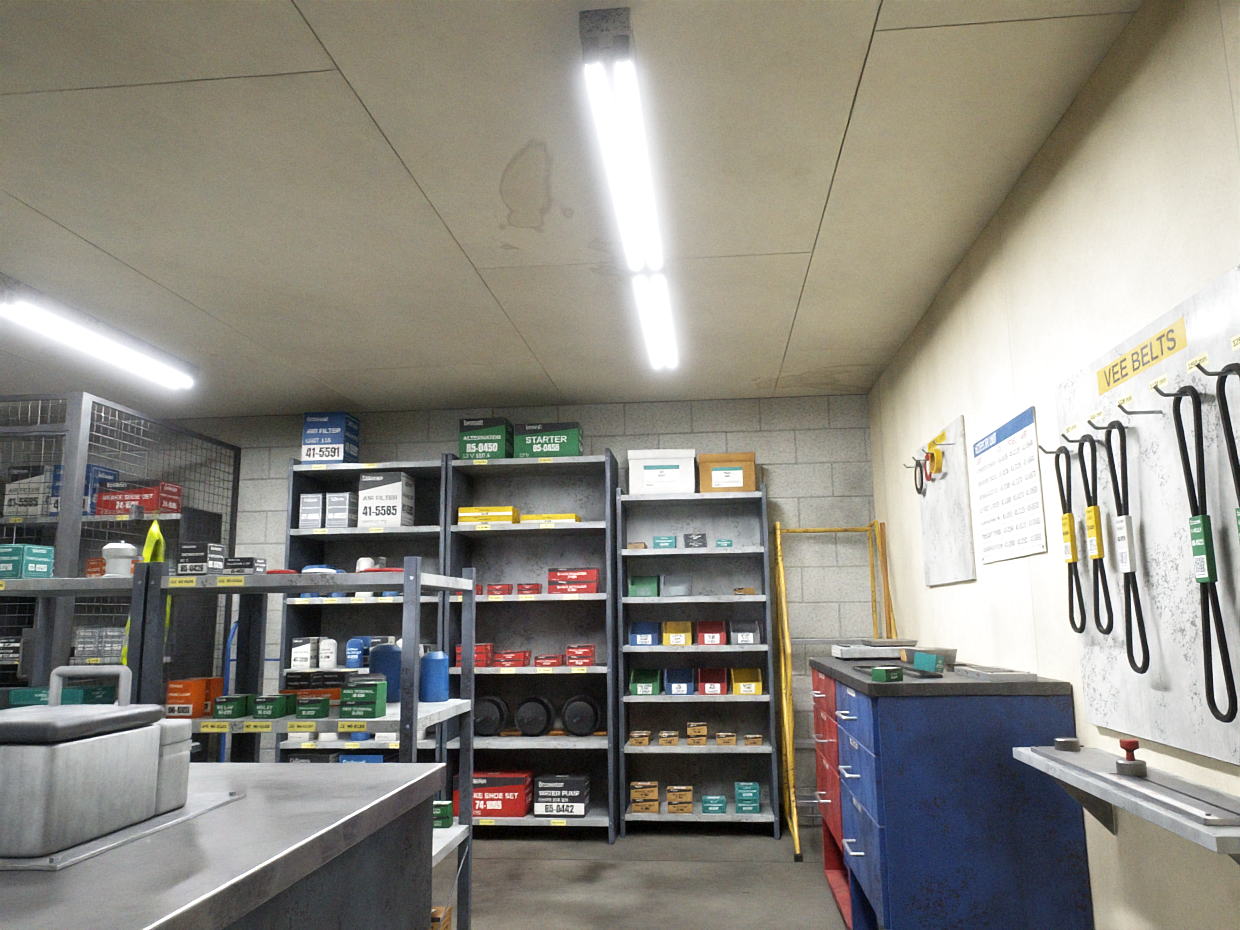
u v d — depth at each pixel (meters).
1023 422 2.651
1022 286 2.645
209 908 0.614
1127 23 1.955
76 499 4.079
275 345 4.155
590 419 5.357
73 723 0.733
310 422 5.084
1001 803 2.332
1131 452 1.947
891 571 4.687
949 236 3.051
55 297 3.509
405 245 3.065
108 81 2.116
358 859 0.894
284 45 1.993
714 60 2.068
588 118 2.301
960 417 3.282
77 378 4.669
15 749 0.711
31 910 0.584
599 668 4.666
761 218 2.895
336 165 2.521
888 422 4.653
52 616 3.060
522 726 4.830
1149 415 1.863
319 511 4.990
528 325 3.918
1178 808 1.476
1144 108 1.892
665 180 2.634
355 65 2.069
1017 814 2.324
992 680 2.402
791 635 5.040
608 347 4.253
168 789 0.858
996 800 2.334
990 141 2.439
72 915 0.573
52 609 3.060
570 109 2.259
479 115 2.281
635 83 2.062
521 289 3.488
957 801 2.343
